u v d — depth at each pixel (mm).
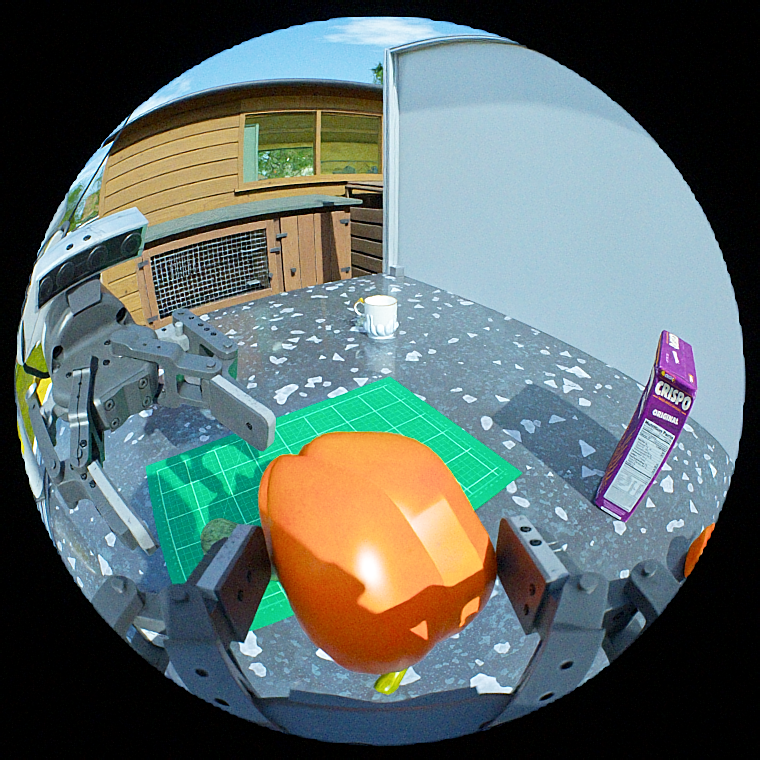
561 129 538
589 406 559
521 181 717
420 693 194
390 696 192
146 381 141
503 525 95
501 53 476
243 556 80
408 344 758
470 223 913
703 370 451
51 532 217
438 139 866
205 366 155
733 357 333
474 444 484
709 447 409
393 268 1220
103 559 261
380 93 1944
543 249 751
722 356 380
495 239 863
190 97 1070
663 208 414
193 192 1648
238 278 2073
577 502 380
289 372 657
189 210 1694
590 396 587
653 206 439
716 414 419
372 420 532
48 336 113
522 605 72
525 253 801
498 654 224
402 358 704
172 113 1182
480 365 683
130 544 87
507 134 674
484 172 796
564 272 725
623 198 504
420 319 881
